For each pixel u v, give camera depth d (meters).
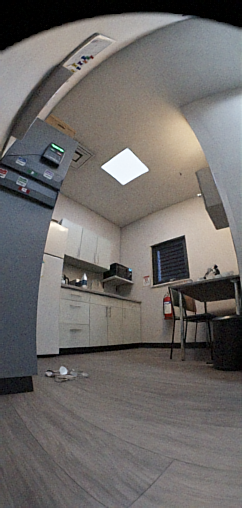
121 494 0.172
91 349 2.381
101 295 2.570
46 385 0.751
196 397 0.636
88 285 3.063
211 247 2.653
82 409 0.528
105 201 3.015
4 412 0.379
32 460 0.214
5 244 0.585
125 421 0.461
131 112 1.224
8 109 0.153
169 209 3.227
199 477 0.205
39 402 0.529
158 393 0.723
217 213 1.156
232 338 1.028
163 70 0.619
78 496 0.153
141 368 1.306
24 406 0.464
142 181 2.544
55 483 0.171
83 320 2.245
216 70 0.508
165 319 2.854
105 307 2.614
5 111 0.148
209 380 0.859
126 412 0.528
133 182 2.560
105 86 0.803
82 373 1.008
